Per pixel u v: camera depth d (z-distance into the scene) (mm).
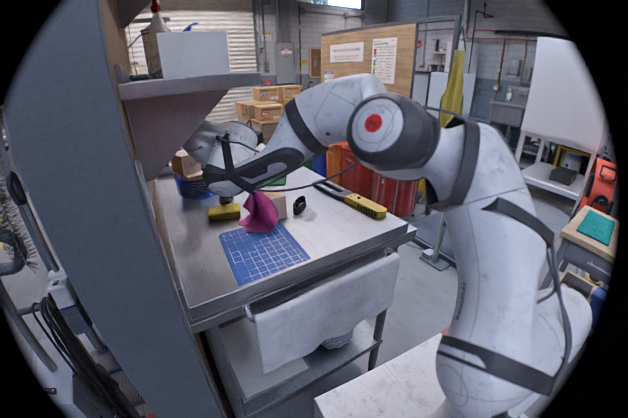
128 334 455
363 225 958
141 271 426
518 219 288
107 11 405
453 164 332
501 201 295
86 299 395
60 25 257
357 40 2903
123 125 360
